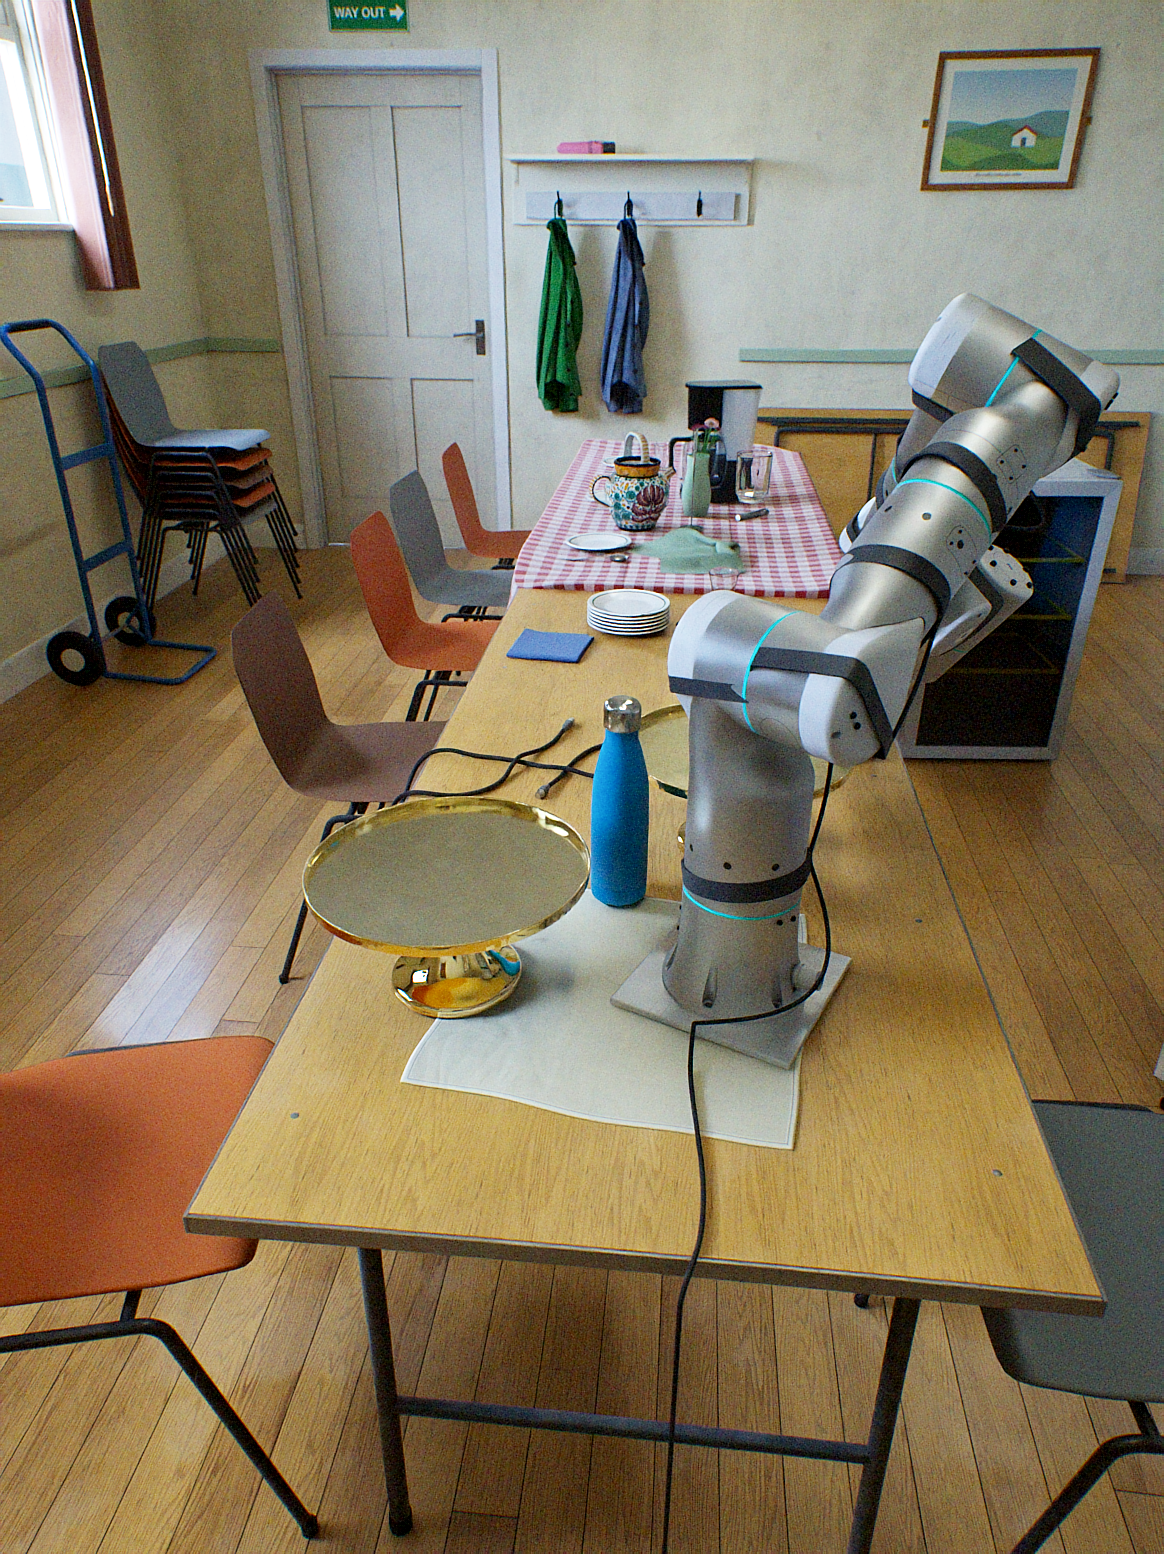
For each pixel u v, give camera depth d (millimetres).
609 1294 1659
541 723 1809
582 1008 1144
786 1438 1218
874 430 4914
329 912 1061
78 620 4130
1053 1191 934
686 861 1097
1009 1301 853
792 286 4743
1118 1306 1156
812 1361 1566
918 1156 967
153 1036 2181
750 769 1008
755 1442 1216
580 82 4481
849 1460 1207
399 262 4931
